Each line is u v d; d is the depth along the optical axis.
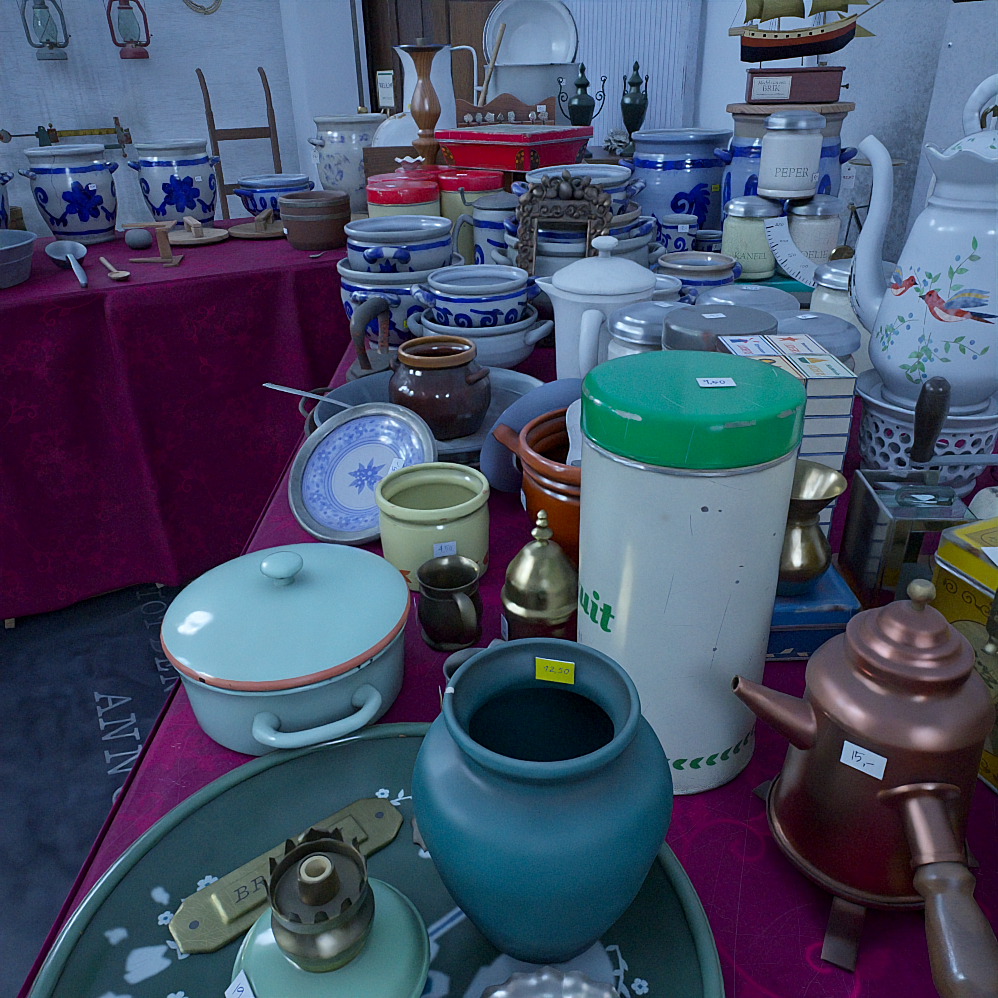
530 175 1.326
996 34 1.328
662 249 1.340
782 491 0.418
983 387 0.740
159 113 4.535
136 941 0.401
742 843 0.459
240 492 2.033
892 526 0.579
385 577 0.564
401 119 1.947
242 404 1.952
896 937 0.407
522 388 0.990
